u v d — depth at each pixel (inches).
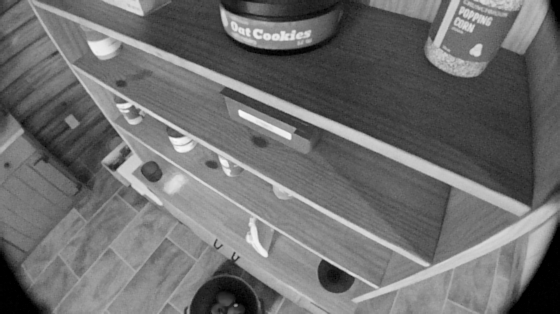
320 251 26.57
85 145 89.63
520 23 13.09
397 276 20.55
